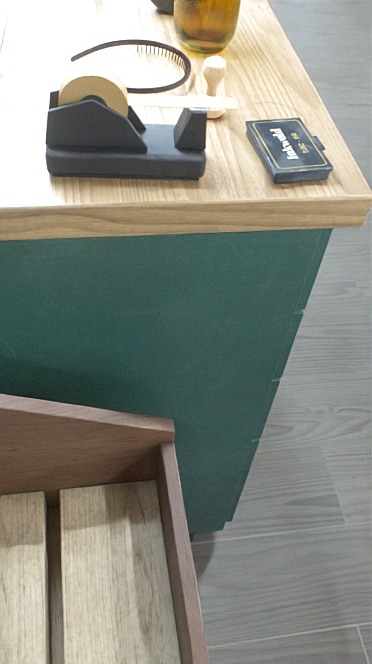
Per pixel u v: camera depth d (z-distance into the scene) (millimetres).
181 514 656
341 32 2934
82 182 586
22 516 733
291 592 1244
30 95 676
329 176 625
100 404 818
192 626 585
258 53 783
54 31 775
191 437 921
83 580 692
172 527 648
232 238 625
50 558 754
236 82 731
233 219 604
